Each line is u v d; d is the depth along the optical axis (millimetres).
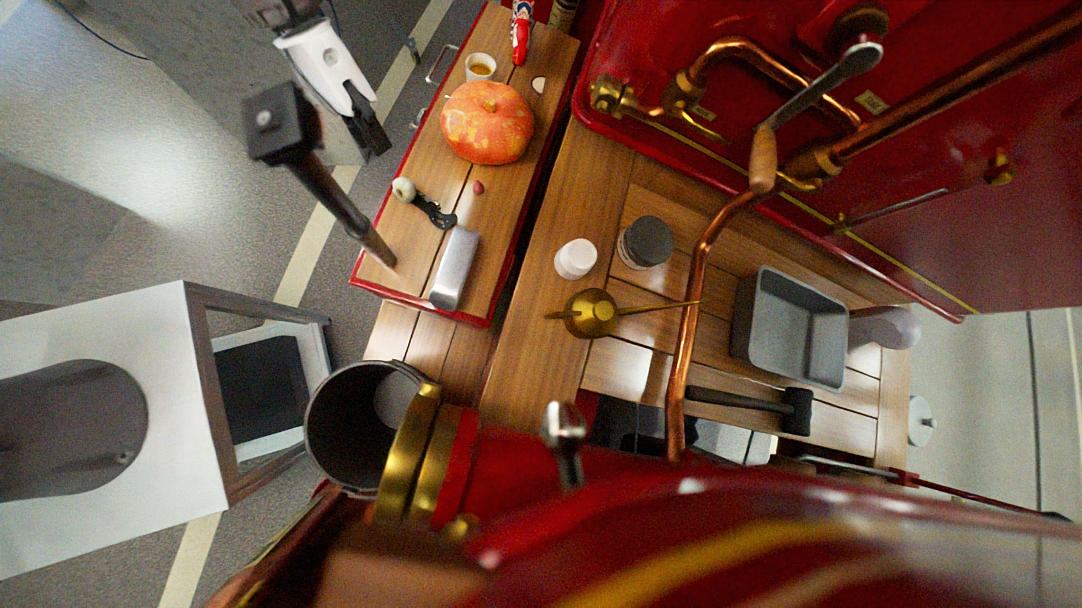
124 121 1122
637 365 591
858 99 333
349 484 497
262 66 801
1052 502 2545
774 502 79
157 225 1110
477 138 563
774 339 685
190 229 1142
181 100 1192
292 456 751
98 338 489
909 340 625
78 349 478
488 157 593
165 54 714
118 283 1047
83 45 1111
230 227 1184
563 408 169
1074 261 431
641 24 350
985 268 521
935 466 2086
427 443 354
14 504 420
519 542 72
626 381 581
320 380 1072
